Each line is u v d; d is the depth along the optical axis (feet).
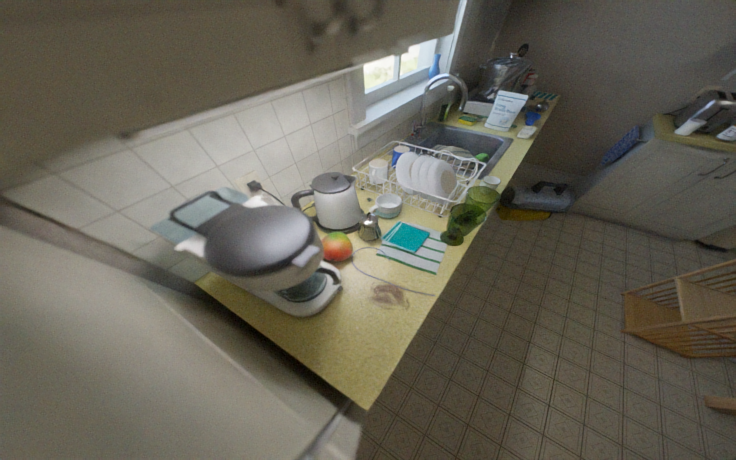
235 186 2.003
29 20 0.421
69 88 0.480
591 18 4.548
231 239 1.234
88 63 0.482
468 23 3.860
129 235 1.561
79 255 1.318
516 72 4.052
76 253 1.408
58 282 0.886
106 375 0.591
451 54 3.952
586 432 3.461
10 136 0.455
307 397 1.426
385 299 2.053
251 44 0.697
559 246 5.897
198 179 1.725
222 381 0.945
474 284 5.178
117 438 0.455
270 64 0.771
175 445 0.521
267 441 0.747
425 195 2.610
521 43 5.319
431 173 2.490
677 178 4.850
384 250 2.429
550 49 5.159
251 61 0.721
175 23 0.550
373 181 3.068
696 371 3.986
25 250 0.968
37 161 1.095
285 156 2.266
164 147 1.457
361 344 1.799
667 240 5.998
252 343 1.868
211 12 0.590
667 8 4.053
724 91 4.243
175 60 0.584
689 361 4.091
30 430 0.379
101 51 0.487
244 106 1.711
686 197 5.004
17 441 0.355
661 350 4.217
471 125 4.527
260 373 1.314
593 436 3.430
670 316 4.507
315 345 1.798
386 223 2.706
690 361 4.091
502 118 4.191
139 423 0.517
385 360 1.721
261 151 2.024
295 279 1.324
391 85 3.447
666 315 4.521
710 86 4.453
